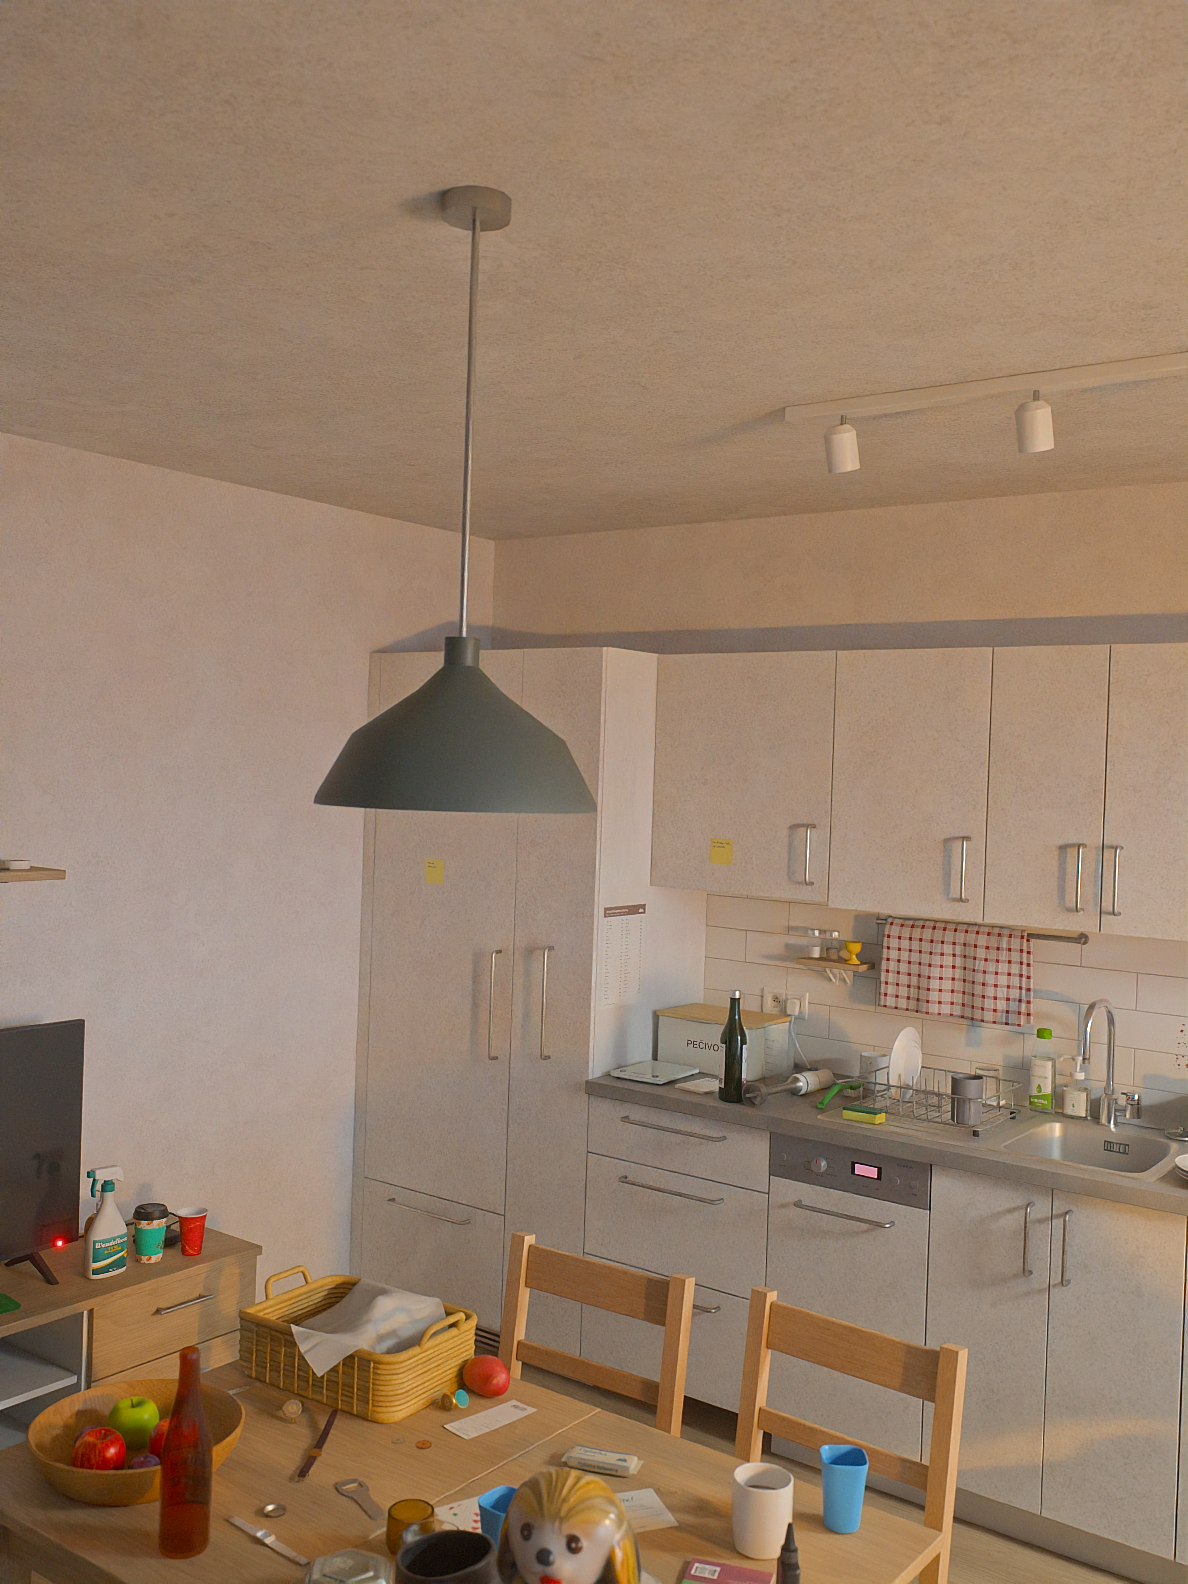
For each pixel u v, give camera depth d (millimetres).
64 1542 1934
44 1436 2144
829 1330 2564
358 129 1842
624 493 4223
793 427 3348
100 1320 3502
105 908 3973
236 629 4299
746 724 4189
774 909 4495
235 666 4301
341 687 4641
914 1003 4127
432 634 4967
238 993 4349
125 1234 3643
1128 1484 3256
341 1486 2103
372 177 1992
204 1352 3755
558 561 5033
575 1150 4198
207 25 1592
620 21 1553
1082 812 3607
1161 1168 3396
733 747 4214
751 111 1754
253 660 4354
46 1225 3624
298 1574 1877
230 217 2158
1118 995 3867
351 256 2308
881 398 3022
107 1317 3518
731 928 4586
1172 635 3804
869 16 1526
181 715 4152
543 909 4281
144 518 4032
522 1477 2153
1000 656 3739
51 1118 3625
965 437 3389
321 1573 1788
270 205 2106
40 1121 3601
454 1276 4471
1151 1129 3775
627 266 2311
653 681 4365
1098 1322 3300
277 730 4436
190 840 4192
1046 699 3665
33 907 3800
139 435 3668
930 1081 4181
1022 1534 3460
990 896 3746
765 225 2118
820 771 4044
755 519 4563
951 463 3673
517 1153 4328
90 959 3941
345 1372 2348
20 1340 3650
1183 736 3466
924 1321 3551
